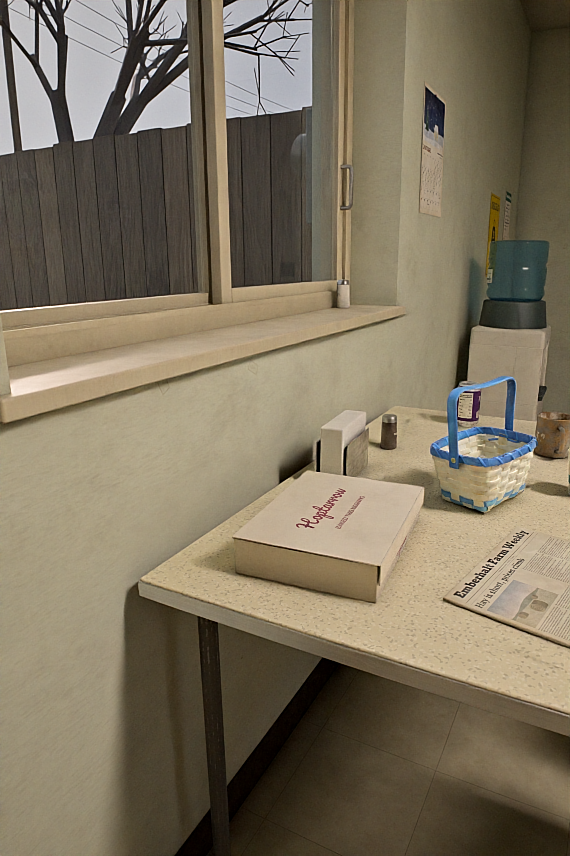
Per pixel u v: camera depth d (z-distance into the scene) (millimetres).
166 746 1025
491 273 2587
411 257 1926
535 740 1477
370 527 887
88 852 873
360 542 841
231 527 1030
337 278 1835
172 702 1025
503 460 1026
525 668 665
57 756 794
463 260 2611
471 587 823
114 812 918
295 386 1296
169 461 936
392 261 1818
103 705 866
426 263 2091
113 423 815
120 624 879
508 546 940
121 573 867
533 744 1465
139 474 876
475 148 2564
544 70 3595
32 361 869
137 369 813
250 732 1314
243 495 1155
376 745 1473
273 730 1412
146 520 903
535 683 640
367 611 780
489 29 2547
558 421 1338
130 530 873
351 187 1753
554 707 605
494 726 1527
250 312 1390
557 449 1352
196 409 982
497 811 1283
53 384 707
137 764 957
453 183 2295
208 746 975
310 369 1352
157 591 850
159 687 986
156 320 1101
